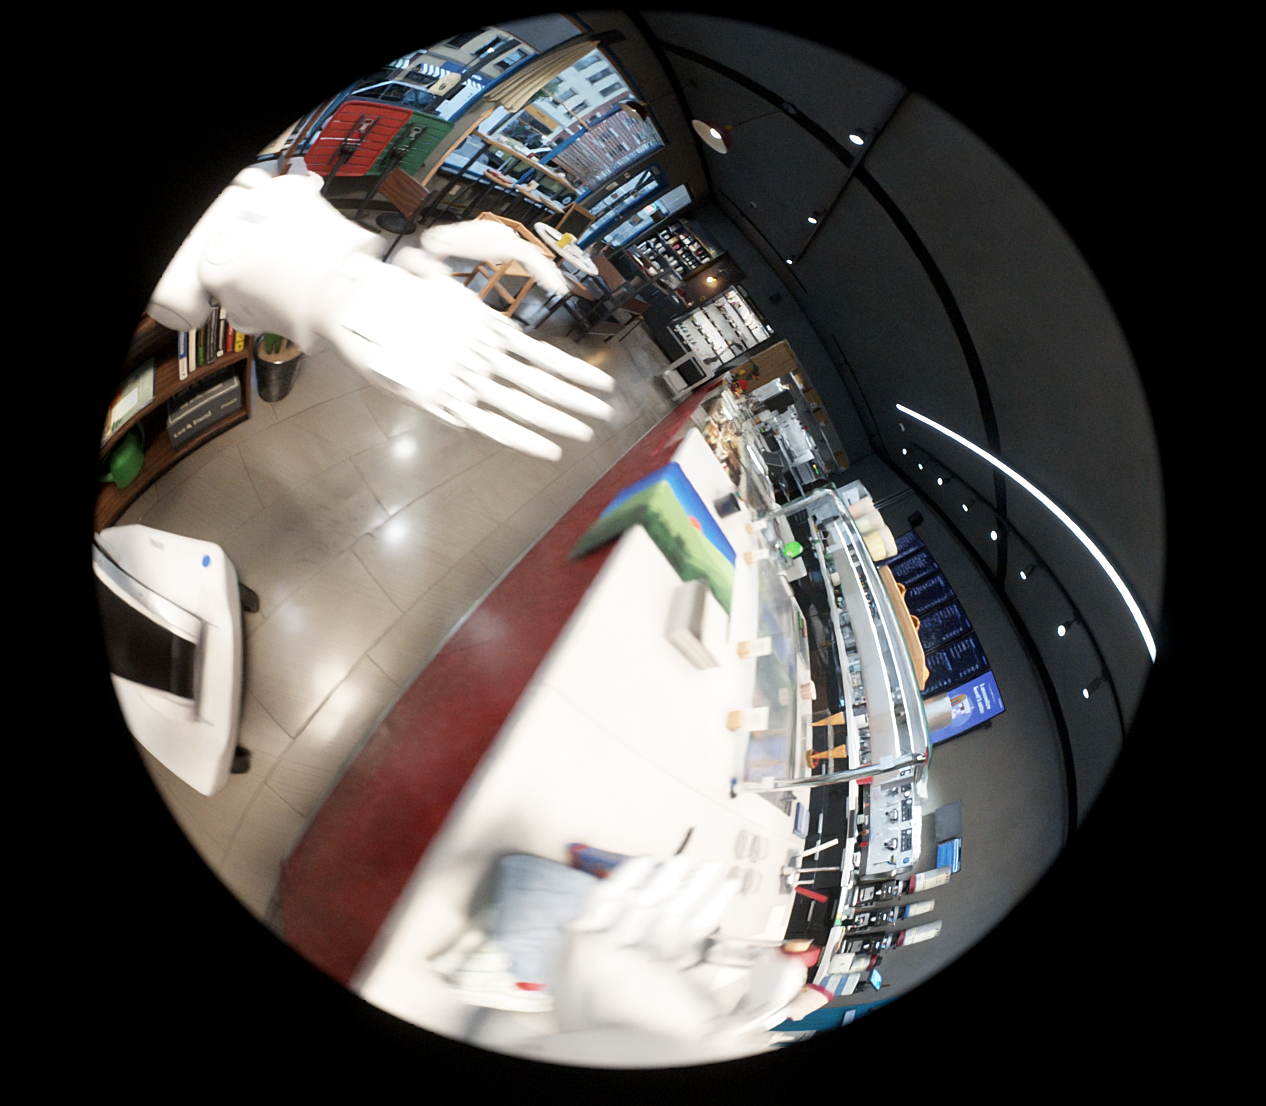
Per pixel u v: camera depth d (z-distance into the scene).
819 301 3.597
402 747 0.435
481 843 0.181
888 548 0.774
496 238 0.122
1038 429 0.752
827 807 1.398
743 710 0.577
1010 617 1.613
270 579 0.580
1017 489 1.203
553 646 0.410
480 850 0.176
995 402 1.121
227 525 0.472
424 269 0.119
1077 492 0.515
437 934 0.086
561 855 0.223
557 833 0.236
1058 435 0.576
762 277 4.678
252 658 0.450
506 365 0.178
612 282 2.314
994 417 1.211
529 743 0.271
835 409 5.623
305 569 0.695
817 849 0.538
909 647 0.470
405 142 0.556
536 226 1.391
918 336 1.723
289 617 0.603
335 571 0.783
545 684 0.323
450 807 0.222
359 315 0.104
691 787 0.411
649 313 5.447
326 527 0.794
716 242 4.506
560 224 2.566
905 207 0.701
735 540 1.011
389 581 0.935
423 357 0.137
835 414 5.677
